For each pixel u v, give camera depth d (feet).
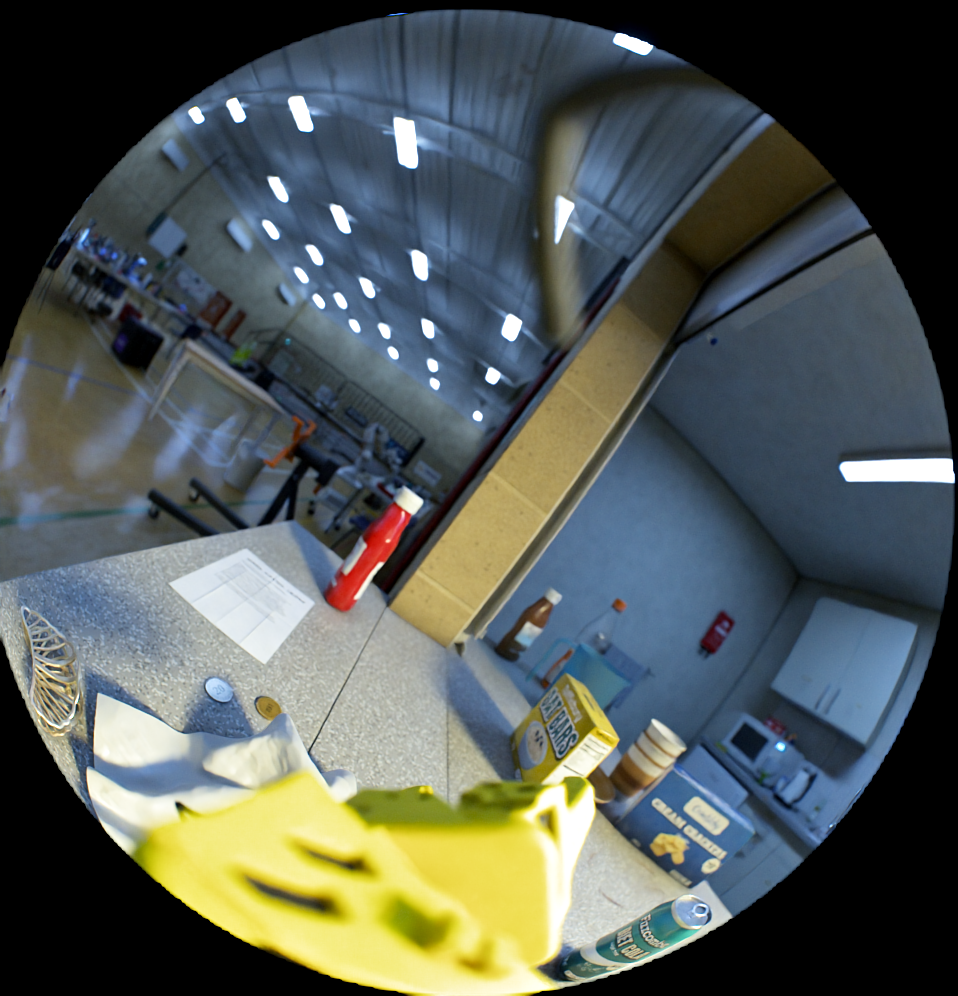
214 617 0.973
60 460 3.716
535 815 0.192
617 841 1.131
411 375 79.307
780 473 5.386
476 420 80.566
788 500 5.756
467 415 80.417
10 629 0.231
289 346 77.326
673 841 1.045
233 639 0.960
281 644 1.127
